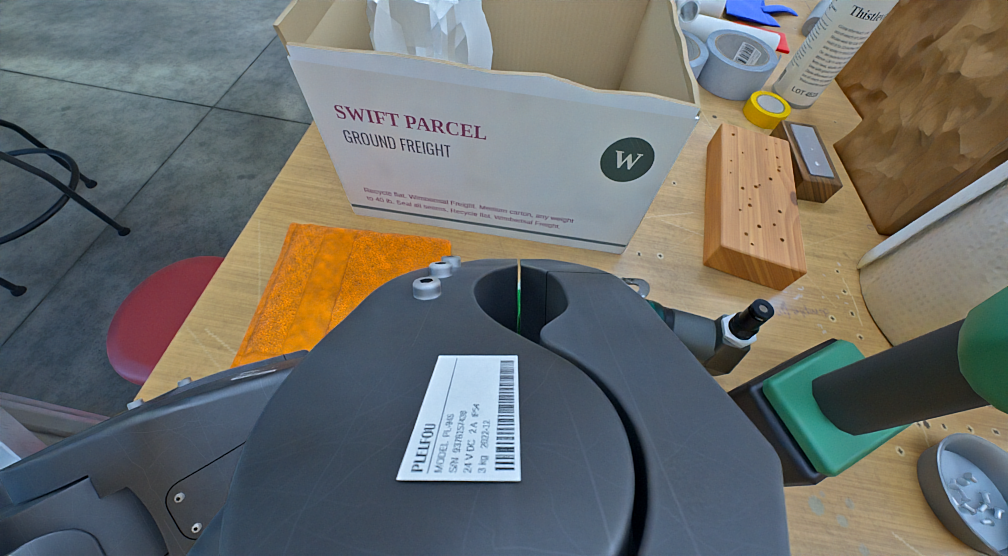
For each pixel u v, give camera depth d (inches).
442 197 14.17
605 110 10.31
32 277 50.99
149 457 5.21
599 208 13.56
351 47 13.51
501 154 12.07
